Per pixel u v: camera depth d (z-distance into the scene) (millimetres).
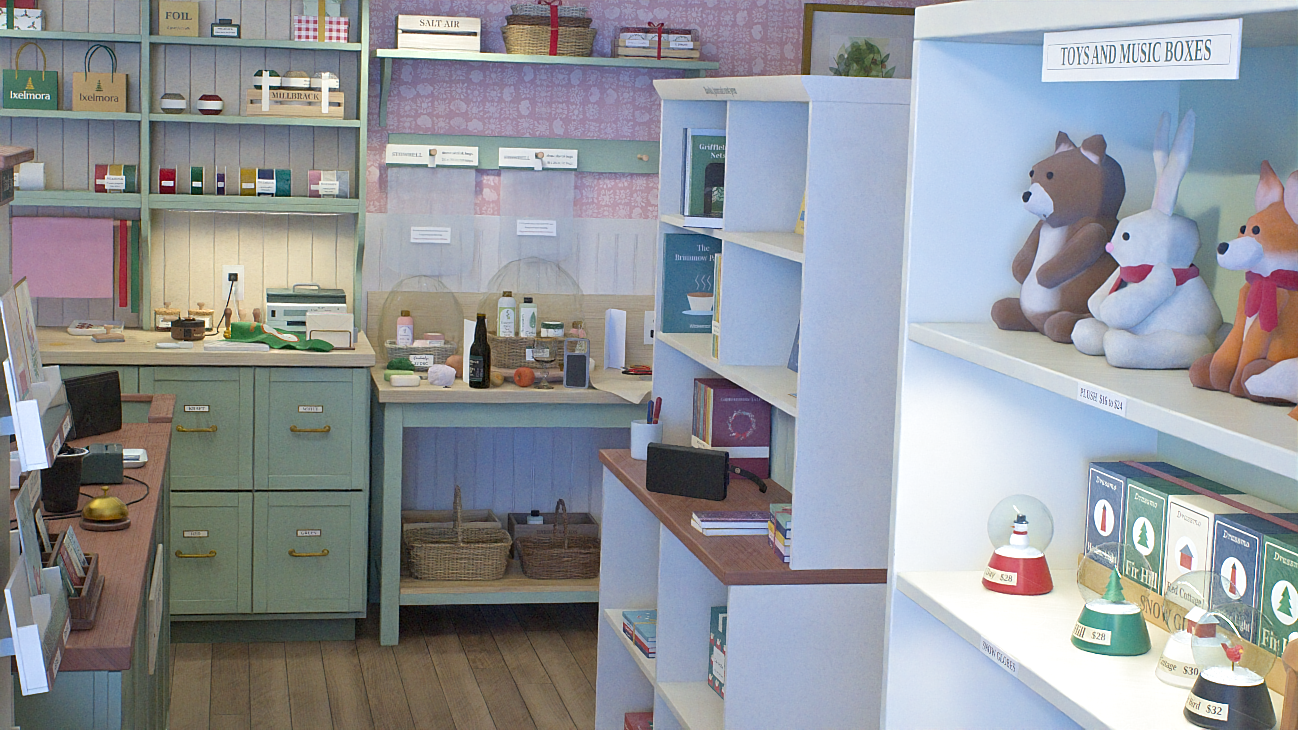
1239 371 1892
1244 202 2362
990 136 2484
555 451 6961
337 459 6198
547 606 6866
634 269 6937
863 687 3753
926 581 2483
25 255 6345
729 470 4319
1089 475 2483
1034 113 2492
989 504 2545
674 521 4098
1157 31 1843
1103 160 2328
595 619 6714
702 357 4429
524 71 6780
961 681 2568
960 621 2307
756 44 6924
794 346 4224
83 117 6283
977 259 2501
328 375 6154
